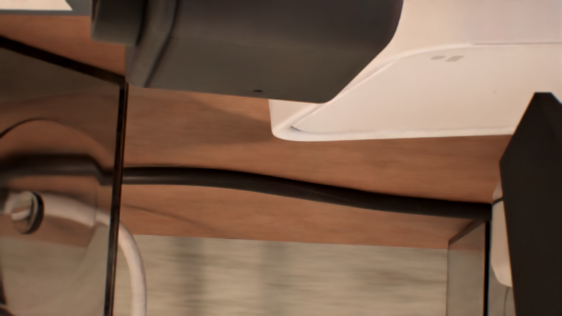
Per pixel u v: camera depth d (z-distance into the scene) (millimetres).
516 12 331
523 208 137
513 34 330
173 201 685
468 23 327
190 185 604
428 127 413
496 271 543
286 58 148
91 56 448
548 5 335
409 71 347
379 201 637
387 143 544
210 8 138
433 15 327
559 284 130
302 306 829
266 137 544
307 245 835
